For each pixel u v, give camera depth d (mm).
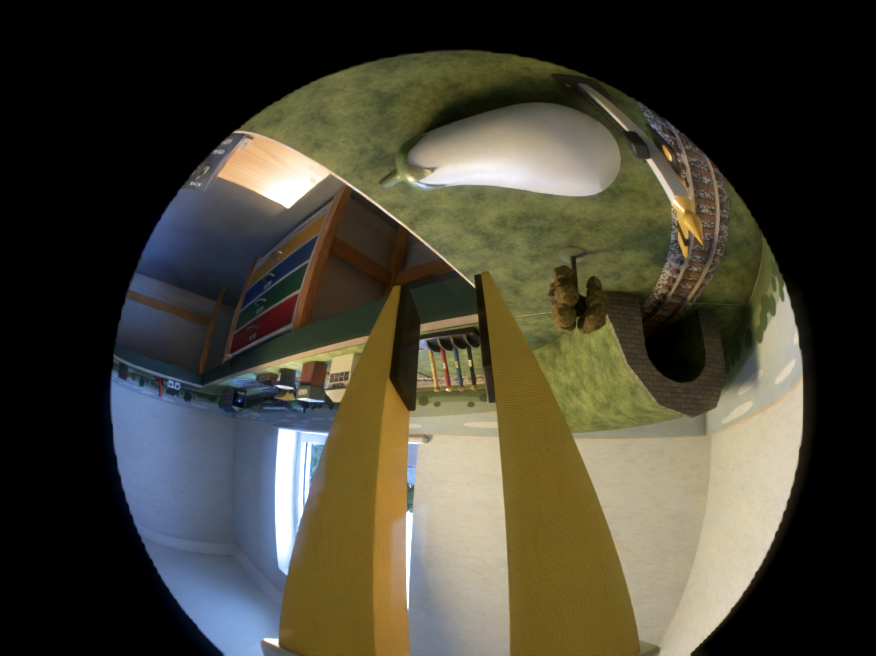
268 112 90
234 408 1541
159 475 1563
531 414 58
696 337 378
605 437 848
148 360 1273
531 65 77
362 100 126
